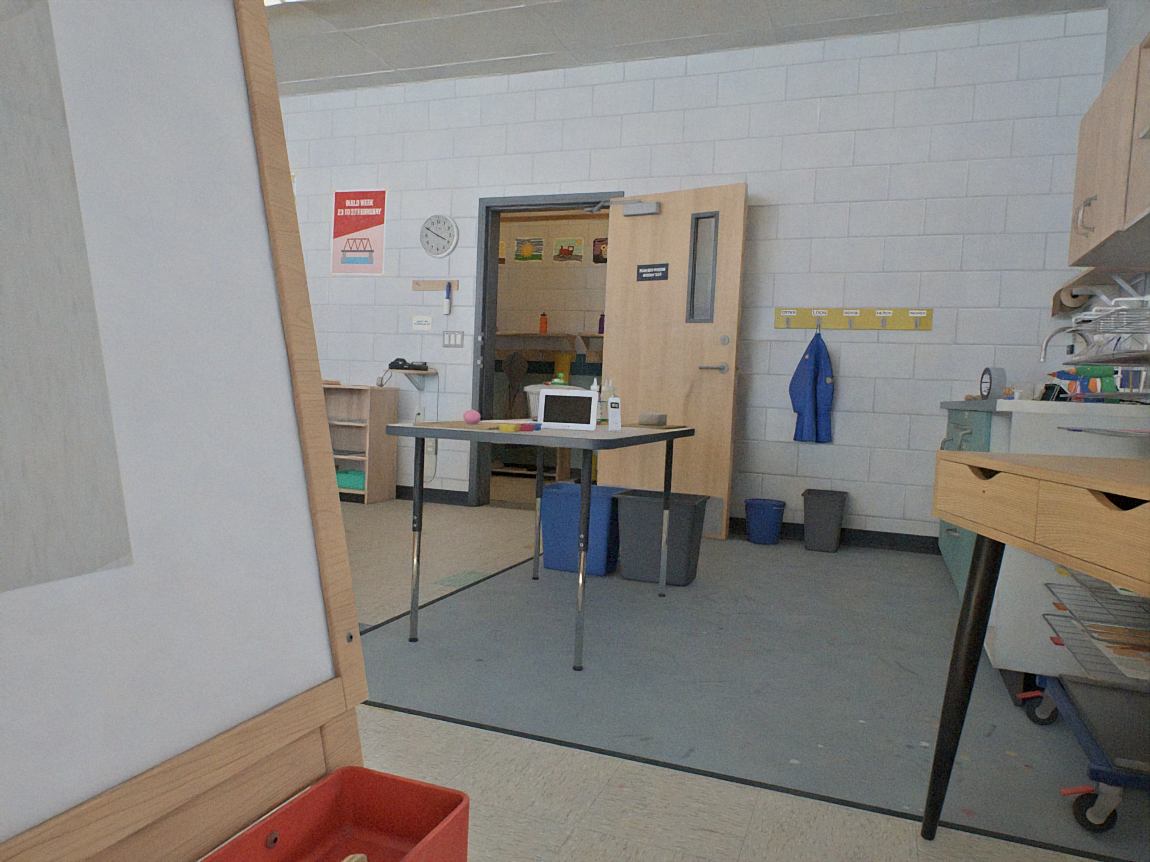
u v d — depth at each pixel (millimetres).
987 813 1695
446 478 5725
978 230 4471
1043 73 4332
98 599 426
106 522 436
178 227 513
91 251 453
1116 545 1018
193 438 499
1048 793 1797
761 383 4920
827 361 4658
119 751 425
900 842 1567
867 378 4708
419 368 5534
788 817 1640
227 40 580
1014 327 4429
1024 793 1792
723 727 2069
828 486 4808
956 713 1526
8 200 413
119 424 453
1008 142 4402
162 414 481
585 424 2730
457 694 2211
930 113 4531
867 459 4724
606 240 7519
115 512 442
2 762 372
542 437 2352
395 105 5735
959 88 4475
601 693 2264
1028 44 4351
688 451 4854
